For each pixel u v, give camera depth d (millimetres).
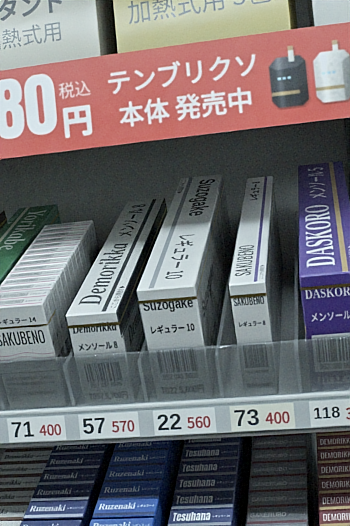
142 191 1021
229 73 670
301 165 892
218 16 698
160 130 682
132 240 813
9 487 805
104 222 1031
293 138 985
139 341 738
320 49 656
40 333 688
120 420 695
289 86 661
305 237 705
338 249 671
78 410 705
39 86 700
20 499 785
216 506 727
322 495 722
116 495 741
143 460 783
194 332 669
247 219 773
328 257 660
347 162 974
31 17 729
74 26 721
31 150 703
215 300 761
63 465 796
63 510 733
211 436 684
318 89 657
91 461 795
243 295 649
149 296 662
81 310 683
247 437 872
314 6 688
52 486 768
